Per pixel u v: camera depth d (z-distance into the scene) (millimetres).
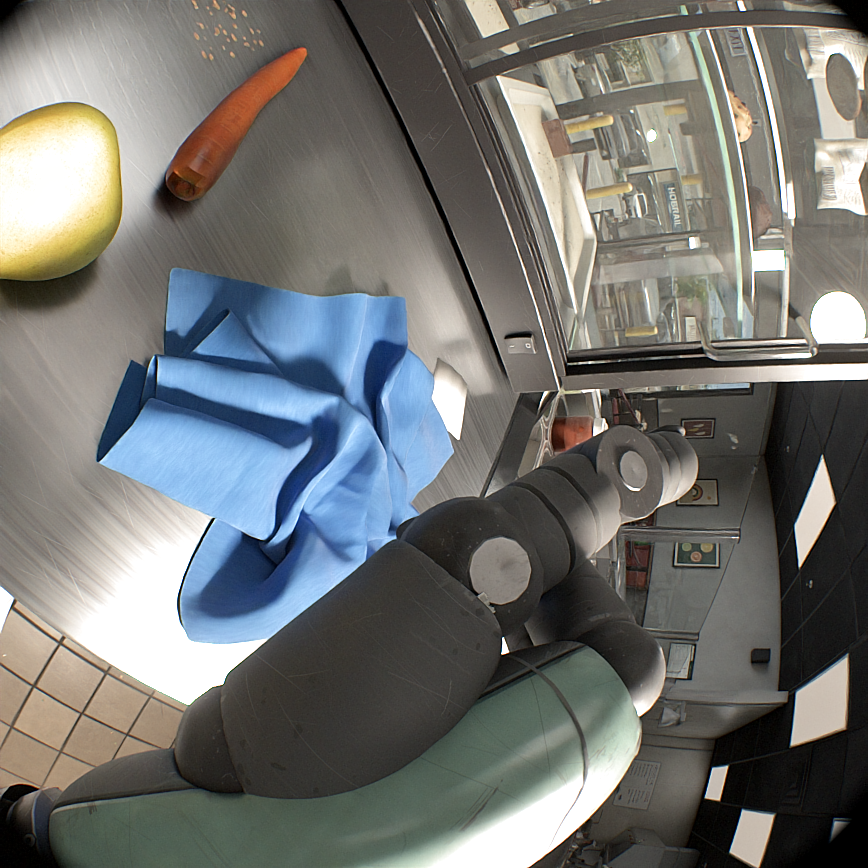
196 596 161
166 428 138
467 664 54
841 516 2020
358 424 221
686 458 94
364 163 275
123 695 706
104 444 132
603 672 57
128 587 136
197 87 151
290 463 191
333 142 246
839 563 1927
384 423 258
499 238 346
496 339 429
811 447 2814
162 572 152
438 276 362
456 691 51
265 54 184
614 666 59
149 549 148
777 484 3970
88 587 120
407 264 321
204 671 160
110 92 110
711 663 3189
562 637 72
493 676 59
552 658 61
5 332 94
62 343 117
